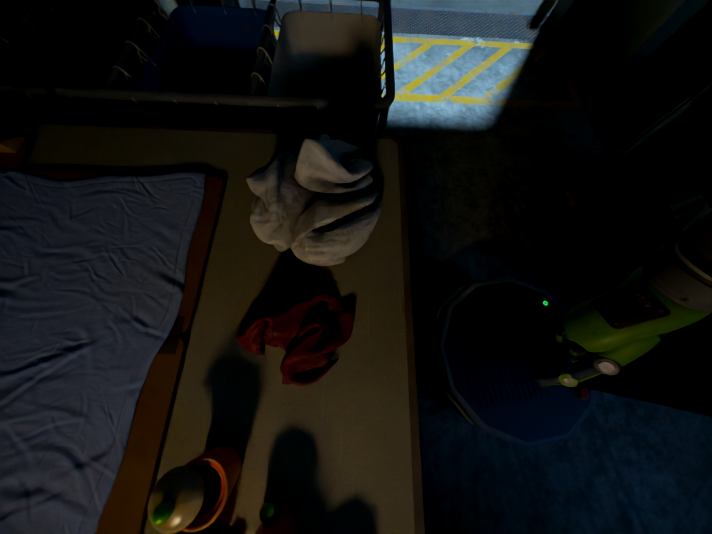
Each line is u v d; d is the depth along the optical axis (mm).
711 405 483
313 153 283
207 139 402
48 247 323
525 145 1540
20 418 259
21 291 303
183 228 337
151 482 246
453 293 1101
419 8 1991
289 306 281
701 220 175
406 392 287
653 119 1653
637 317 207
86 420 260
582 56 1853
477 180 1439
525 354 873
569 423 805
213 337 301
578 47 1888
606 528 921
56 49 599
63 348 283
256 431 270
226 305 314
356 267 337
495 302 932
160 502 201
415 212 1353
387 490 256
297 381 272
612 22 1786
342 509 249
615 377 653
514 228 1339
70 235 329
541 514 929
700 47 1936
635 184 975
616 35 1757
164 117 541
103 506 237
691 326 495
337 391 285
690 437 1030
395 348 303
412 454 267
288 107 479
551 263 1276
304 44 694
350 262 339
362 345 303
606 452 1003
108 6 625
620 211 1033
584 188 1188
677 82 1787
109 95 463
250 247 342
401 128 1555
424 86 1690
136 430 259
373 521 247
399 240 352
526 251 1295
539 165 1490
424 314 1167
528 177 1458
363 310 317
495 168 1472
